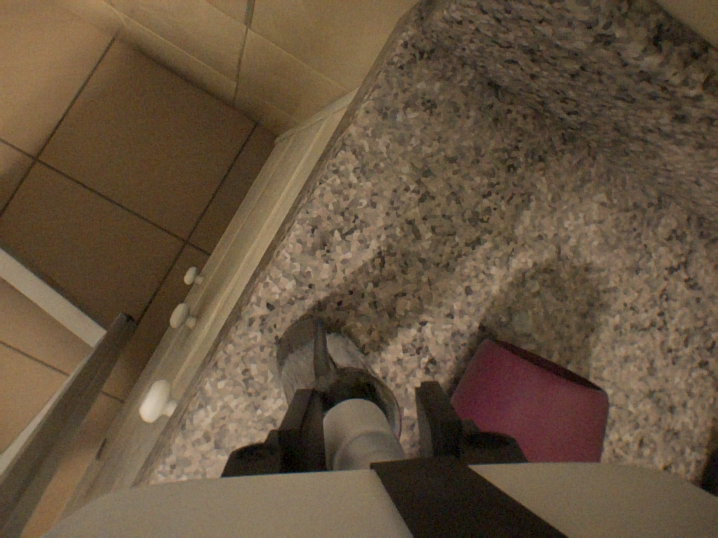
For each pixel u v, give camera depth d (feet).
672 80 0.591
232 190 3.484
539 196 0.856
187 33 2.057
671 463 0.889
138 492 0.267
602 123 0.772
